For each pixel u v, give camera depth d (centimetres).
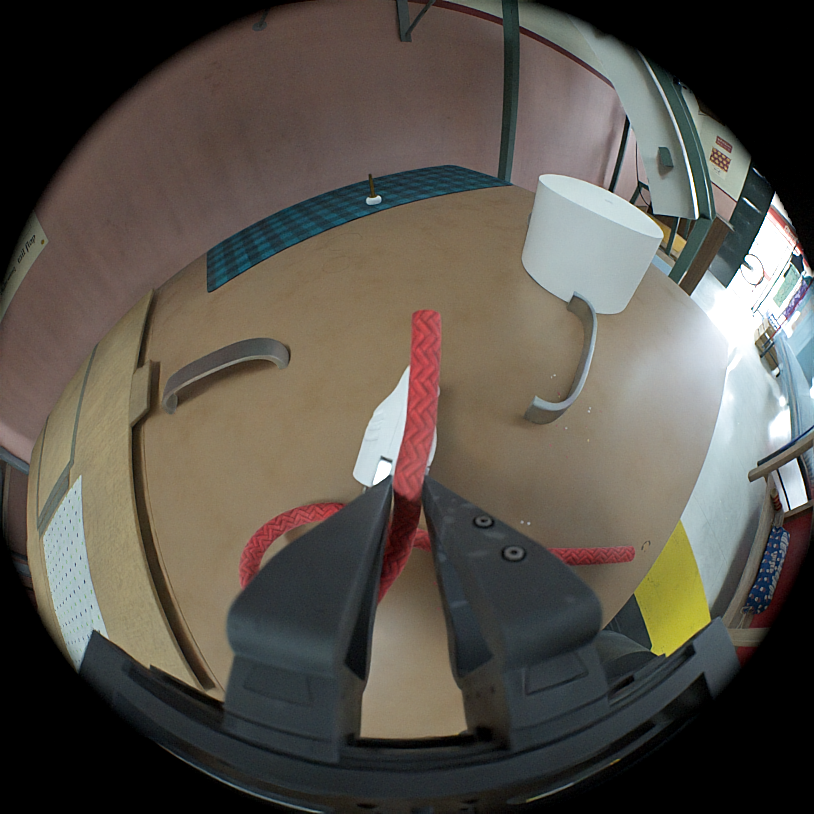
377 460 12.1
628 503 13.2
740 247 99.9
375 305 22.4
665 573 15.7
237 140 22.8
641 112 13.6
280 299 24.3
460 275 23.9
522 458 15.5
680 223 99.5
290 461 16.3
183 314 26.2
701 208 17.1
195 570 12.6
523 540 5.4
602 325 20.3
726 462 73.5
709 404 15.5
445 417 17.1
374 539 6.3
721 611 36.6
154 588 10.6
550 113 39.6
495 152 49.1
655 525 12.1
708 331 20.1
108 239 18.7
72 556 9.4
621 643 9.9
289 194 37.5
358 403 18.0
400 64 21.2
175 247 30.6
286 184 35.5
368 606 6.2
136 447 17.4
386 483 9.3
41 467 14.9
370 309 22.2
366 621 5.9
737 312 134.3
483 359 19.0
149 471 16.2
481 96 32.4
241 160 26.5
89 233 14.5
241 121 20.1
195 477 15.9
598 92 29.8
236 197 31.7
